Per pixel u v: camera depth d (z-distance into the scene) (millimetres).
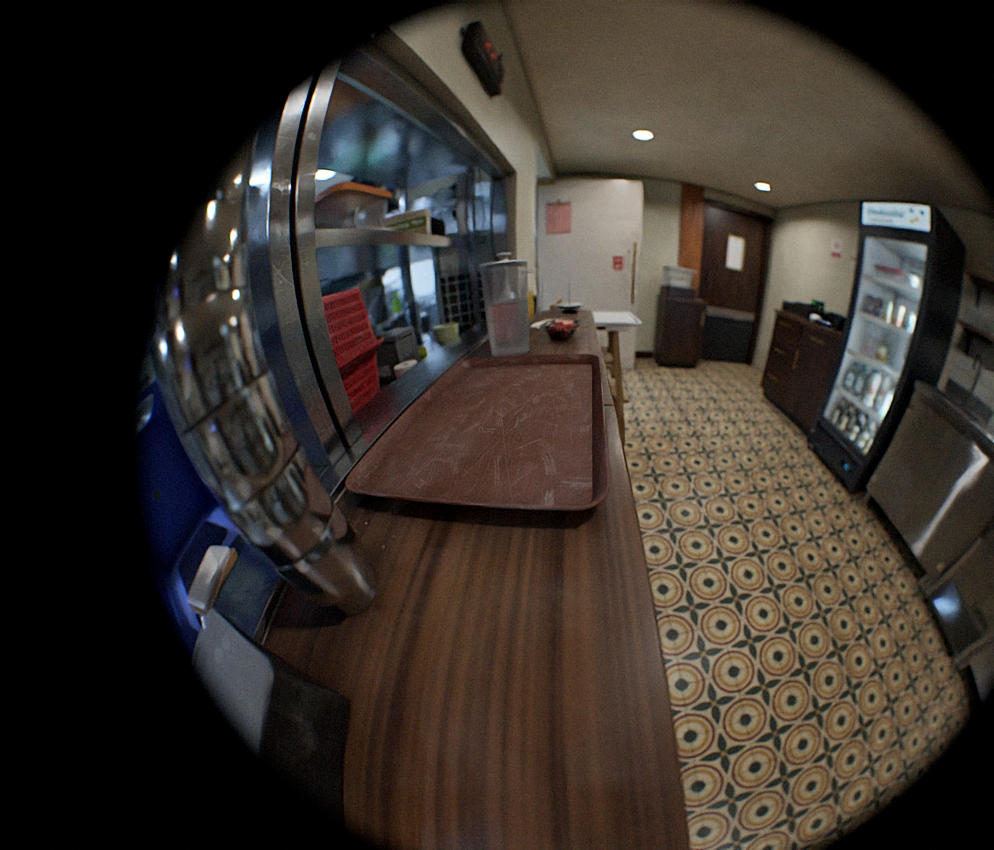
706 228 2415
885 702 331
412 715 86
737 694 605
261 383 65
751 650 737
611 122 1021
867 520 1167
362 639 118
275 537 73
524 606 168
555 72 481
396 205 1067
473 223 861
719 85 468
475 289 1034
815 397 1757
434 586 170
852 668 536
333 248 271
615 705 113
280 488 78
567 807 55
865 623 676
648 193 2203
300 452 98
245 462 56
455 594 168
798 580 952
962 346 604
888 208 572
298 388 191
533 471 283
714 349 3353
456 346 689
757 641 762
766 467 1631
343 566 119
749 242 2515
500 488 261
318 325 207
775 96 402
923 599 618
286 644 82
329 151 198
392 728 73
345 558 122
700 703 602
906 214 475
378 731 67
